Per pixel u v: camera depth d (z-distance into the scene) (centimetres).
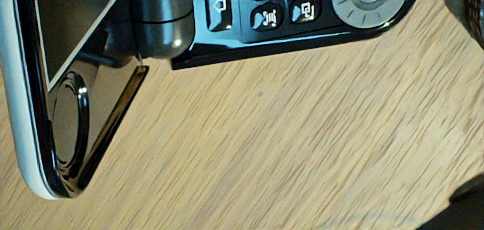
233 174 32.9
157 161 32.0
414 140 34.4
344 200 34.5
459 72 33.9
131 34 28.5
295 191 33.8
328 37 30.2
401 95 33.6
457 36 33.4
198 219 33.2
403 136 34.2
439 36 33.2
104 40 26.5
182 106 31.5
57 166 23.4
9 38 22.2
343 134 33.5
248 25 29.4
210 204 33.1
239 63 31.5
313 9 29.7
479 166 35.6
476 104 34.6
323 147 33.5
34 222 31.6
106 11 26.6
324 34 30.2
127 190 32.1
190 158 32.3
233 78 31.7
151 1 28.0
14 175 30.8
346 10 30.1
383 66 33.0
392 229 35.5
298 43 30.0
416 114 34.0
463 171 35.5
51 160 23.3
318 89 32.6
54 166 23.4
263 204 33.7
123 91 28.0
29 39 22.2
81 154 25.5
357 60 32.7
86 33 25.4
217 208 33.2
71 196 24.3
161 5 28.0
